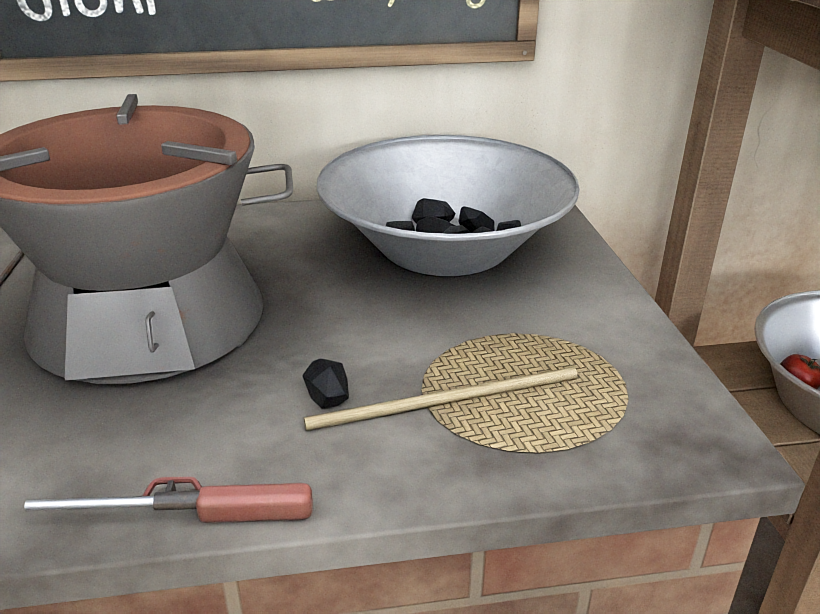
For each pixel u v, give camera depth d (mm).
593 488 715
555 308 983
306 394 833
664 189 1363
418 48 1155
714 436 776
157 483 702
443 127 1243
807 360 1234
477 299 1002
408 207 1193
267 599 719
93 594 654
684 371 869
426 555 691
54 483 720
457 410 804
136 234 758
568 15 1180
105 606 692
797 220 1439
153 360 836
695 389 841
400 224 1111
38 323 856
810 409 1141
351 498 704
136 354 833
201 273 858
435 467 738
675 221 1284
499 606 777
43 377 859
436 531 677
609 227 1386
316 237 1154
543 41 1195
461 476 728
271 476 728
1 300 999
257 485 677
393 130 1233
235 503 663
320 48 1135
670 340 922
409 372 867
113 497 671
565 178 1090
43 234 747
